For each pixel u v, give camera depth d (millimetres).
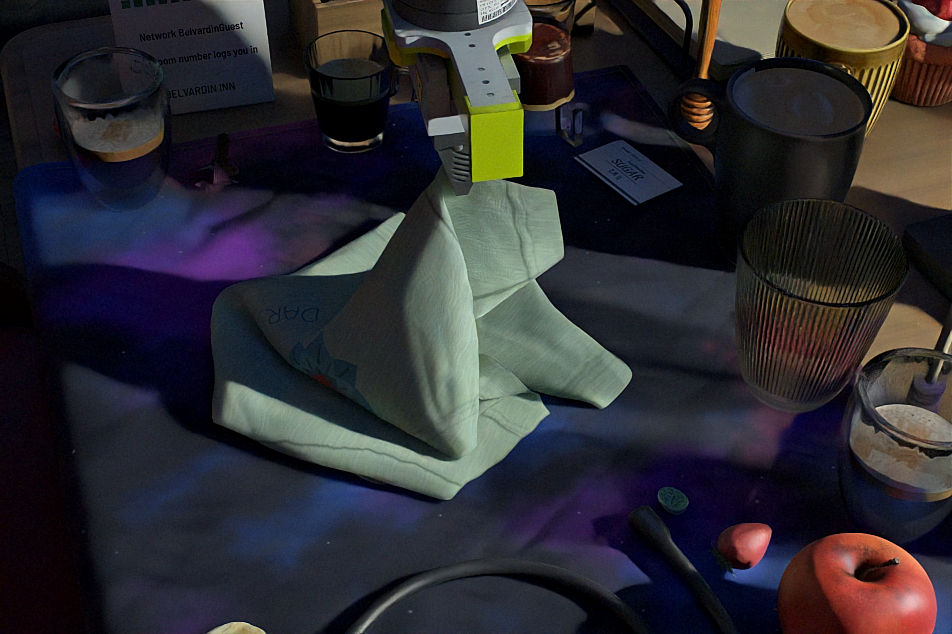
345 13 935
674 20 1002
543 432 722
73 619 978
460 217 675
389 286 678
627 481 698
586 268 821
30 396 1137
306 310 747
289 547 662
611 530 674
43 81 959
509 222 678
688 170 897
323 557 658
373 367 693
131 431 715
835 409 740
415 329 679
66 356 753
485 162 545
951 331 698
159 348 762
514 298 770
